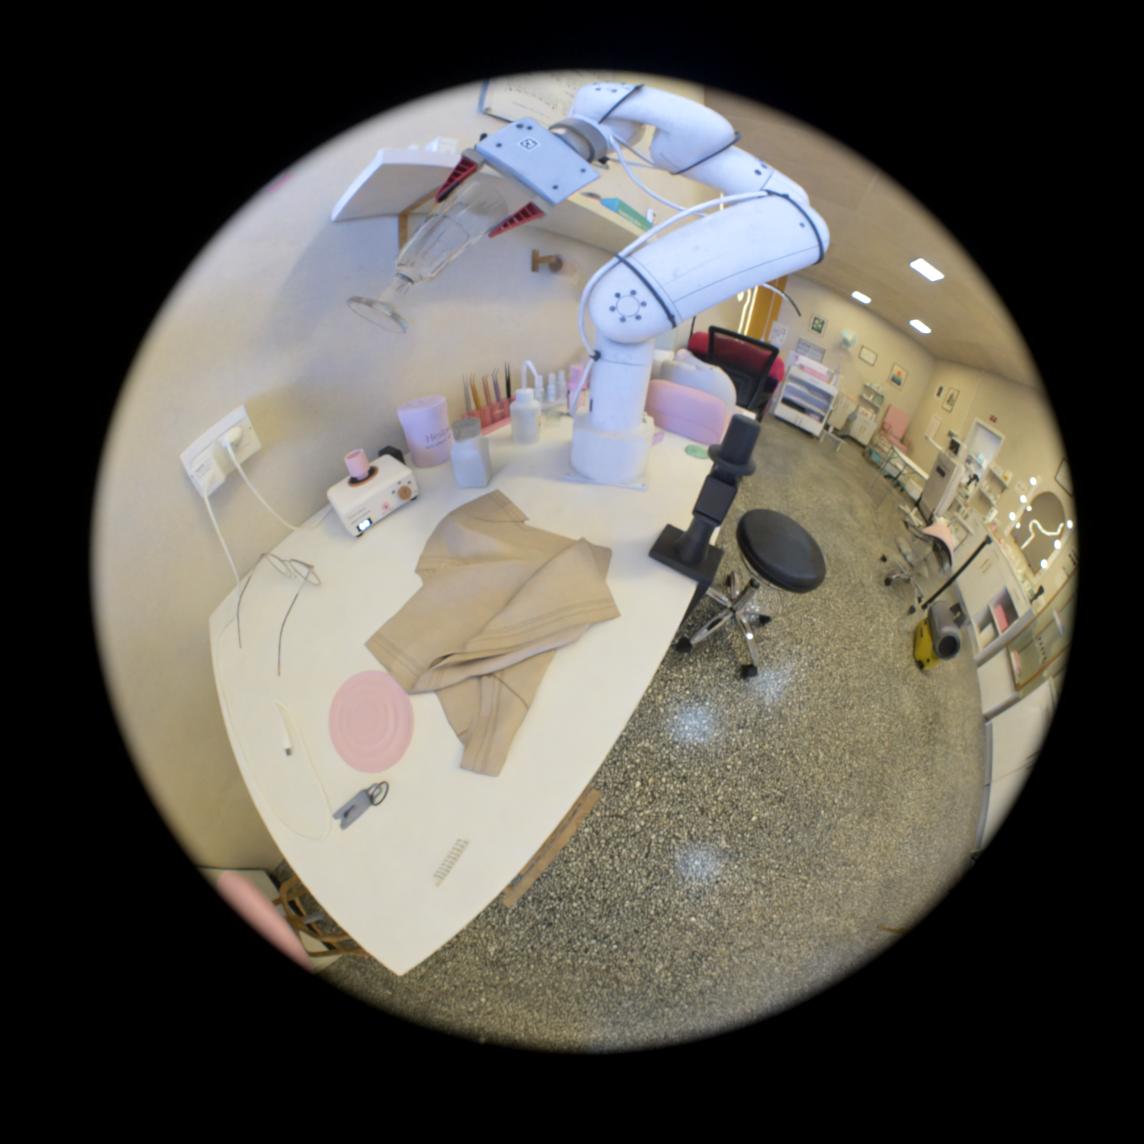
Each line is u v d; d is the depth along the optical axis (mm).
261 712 143
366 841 107
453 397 483
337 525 324
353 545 301
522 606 239
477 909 90
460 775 164
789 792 646
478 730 182
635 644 249
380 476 317
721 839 570
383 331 285
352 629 229
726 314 2384
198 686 147
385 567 284
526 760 178
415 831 126
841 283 1944
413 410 342
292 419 238
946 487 1008
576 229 348
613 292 171
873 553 1576
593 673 230
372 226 133
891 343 2310
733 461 209
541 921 379
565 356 686
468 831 135
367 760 153
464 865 115
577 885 483
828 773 661
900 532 1902
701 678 968
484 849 127
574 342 679
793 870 420
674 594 288
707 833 591
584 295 195
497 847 130
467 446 337
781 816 588
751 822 595
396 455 384
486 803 152
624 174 298
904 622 1138
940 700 719
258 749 117
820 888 315
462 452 340
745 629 972
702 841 574
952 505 1950
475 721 190
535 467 430
